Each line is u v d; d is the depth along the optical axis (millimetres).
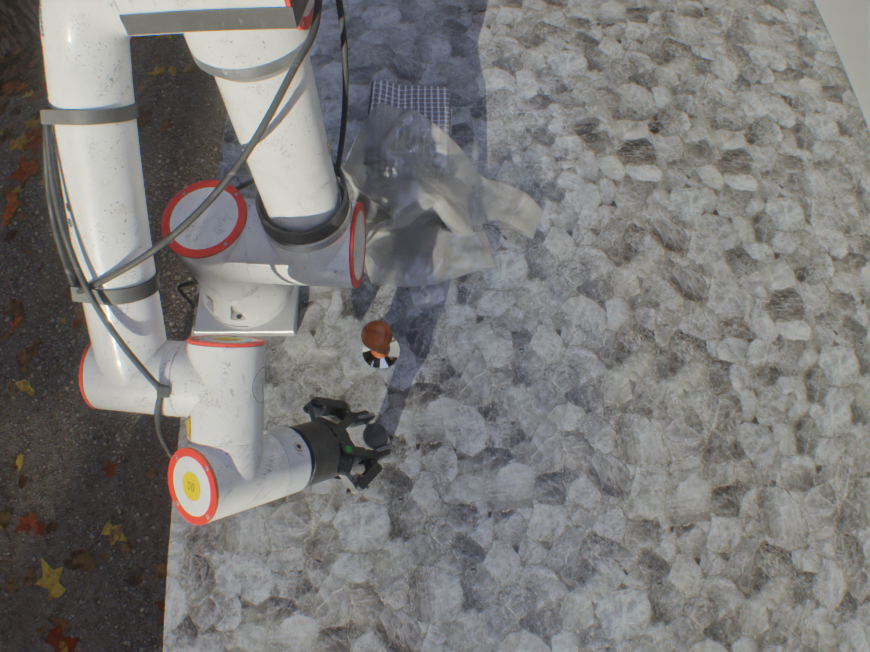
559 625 815
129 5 426
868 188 1066
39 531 1589
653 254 1015
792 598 815
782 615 807
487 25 1203
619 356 953
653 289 992
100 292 544
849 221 1039
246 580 839
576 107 1125
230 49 468
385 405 929
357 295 993
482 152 1089
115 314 558
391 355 940
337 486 887
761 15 1229
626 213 1043
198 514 593
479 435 912
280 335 966
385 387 939
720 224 1035
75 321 1814
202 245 769
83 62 458
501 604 827
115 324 562
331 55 1177
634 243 1022
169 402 595
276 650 805
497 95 1136
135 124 522
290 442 679
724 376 939
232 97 539
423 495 882
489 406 927
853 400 920
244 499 611
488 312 981
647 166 1078
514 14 1215
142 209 549
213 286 849
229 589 835
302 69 539
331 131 1109
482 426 917
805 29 1218
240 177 1077
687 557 843
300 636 812
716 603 818
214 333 956
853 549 836
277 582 839
